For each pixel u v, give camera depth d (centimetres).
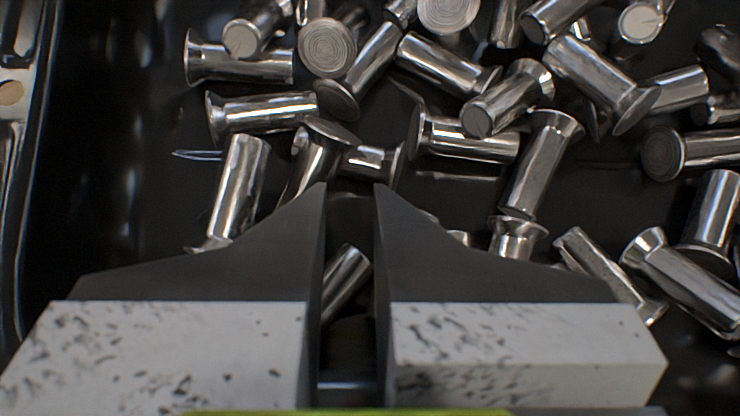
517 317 7.6
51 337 7.0
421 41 16.3
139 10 16.5
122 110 15.4
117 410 6.2
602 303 8.3
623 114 14.0
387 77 17.3
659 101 15.2
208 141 16.6
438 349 7.1
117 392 6.4
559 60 15.2
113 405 6.2
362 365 14.8
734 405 14.5
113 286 8.2
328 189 14.5
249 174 13.0
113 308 7.5
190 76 15.6
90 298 8.0
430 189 16.4
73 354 6.8
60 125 12.7
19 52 12.5
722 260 14.2
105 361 6.7
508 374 7.1
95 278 8.3
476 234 16.1
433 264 9.1
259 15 14.8
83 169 13.6
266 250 9.5
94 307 7.5
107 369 6.6
